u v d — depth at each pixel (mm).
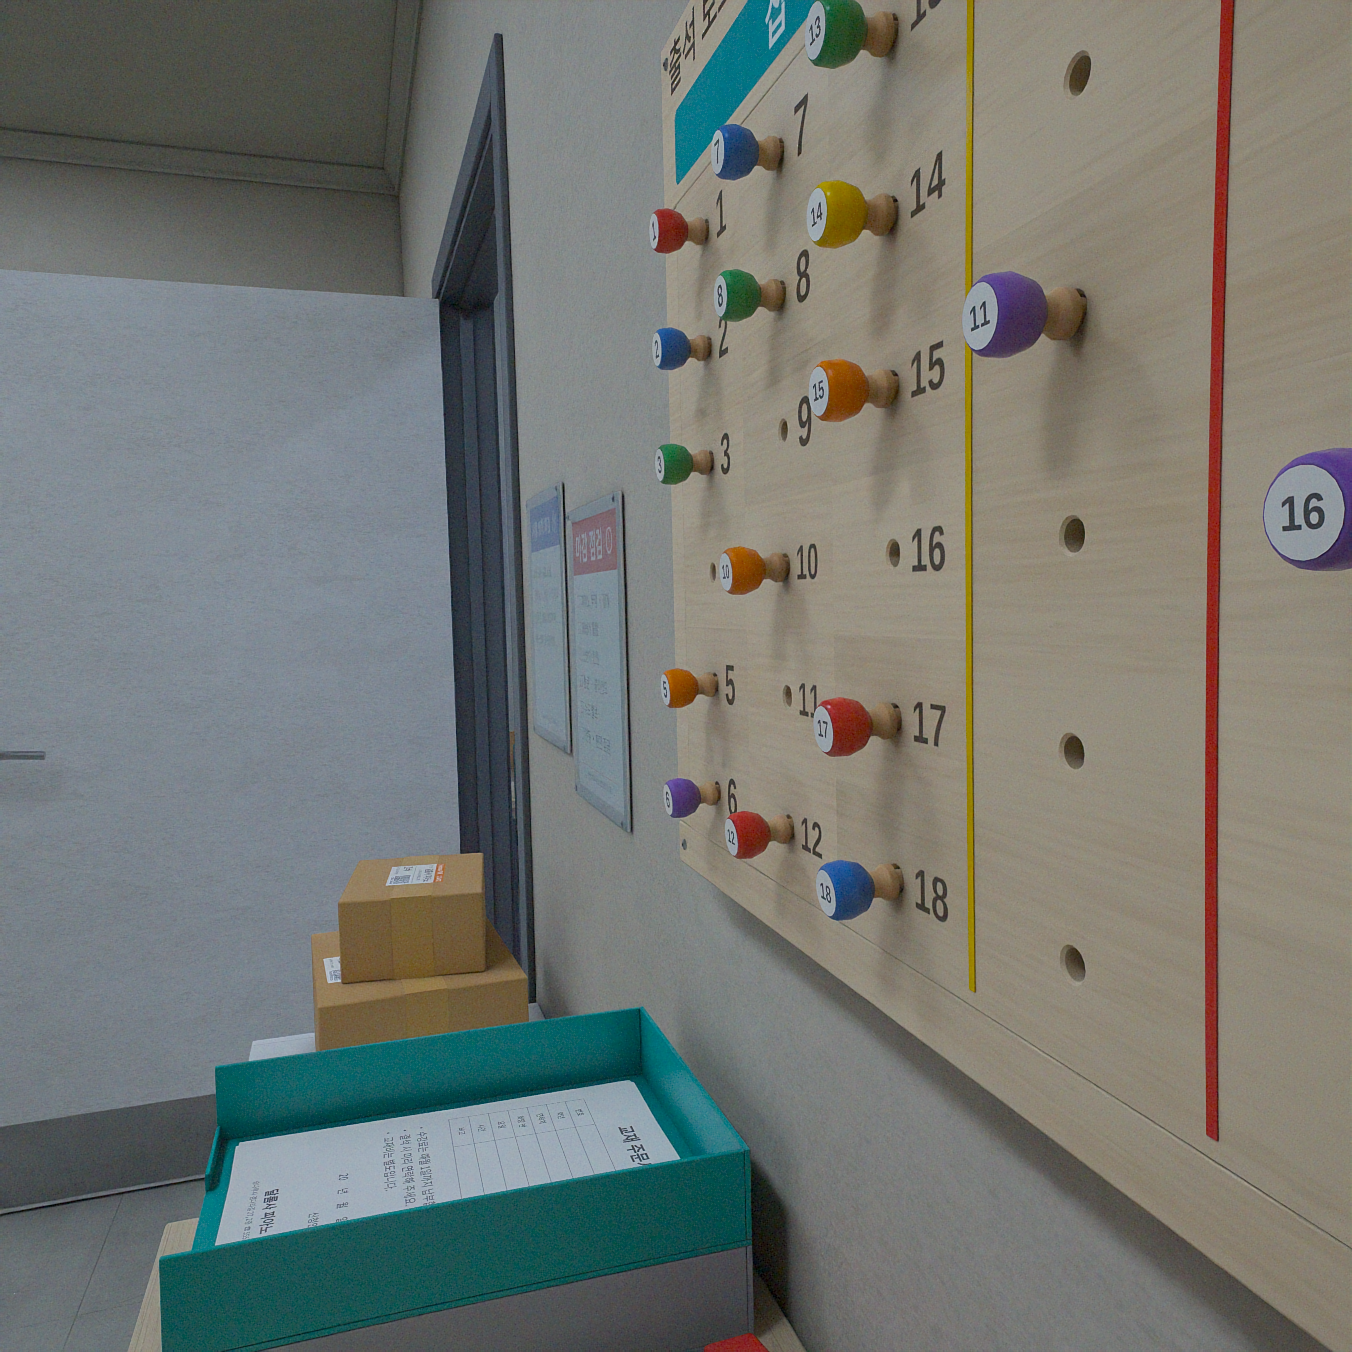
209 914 2569
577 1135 813
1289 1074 283
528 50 1406
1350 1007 265
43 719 2448
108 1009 2521
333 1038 1262
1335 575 263
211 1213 735
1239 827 294
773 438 592
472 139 1872
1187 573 307
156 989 2547
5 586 2413
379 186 3902
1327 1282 276
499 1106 863
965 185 406
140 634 2493
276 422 2549
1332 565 228
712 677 696
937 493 432
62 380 2422
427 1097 875
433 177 2687
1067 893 365
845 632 517
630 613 1034
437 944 1341
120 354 2450
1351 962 264
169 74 3200
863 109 480
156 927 2539
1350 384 257
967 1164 496
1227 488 293
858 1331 615
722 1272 682
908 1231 553
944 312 423
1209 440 297
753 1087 762
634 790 1048
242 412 2527
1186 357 305
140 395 2466
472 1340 639
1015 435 382
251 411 2532
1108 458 337
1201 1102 312
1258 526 284
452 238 2262
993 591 398
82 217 3660
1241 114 285
